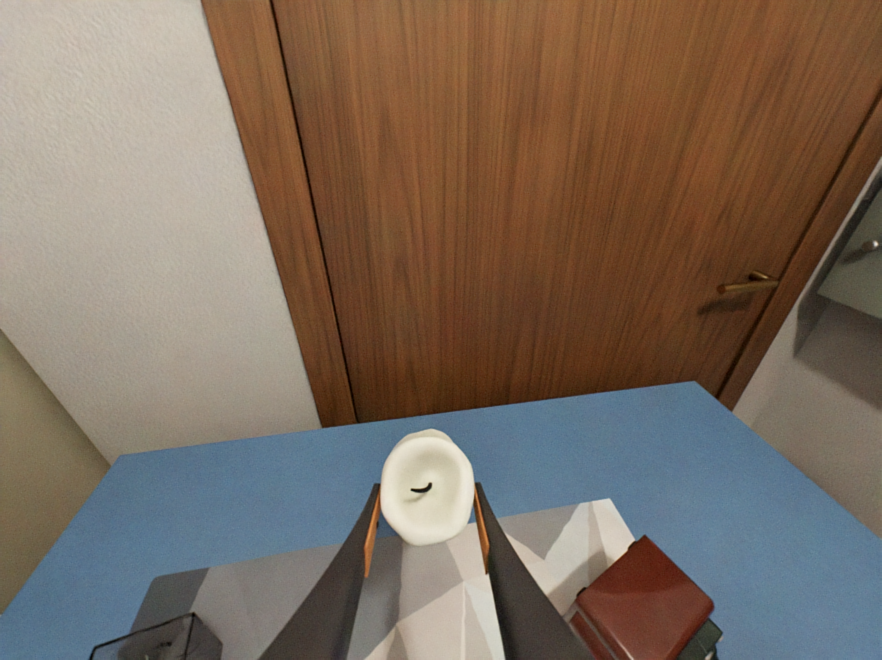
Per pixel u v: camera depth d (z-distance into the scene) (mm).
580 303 693
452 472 167
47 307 534
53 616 395
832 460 867
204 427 700
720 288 677
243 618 389
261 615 391
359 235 548
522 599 113
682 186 603
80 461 643
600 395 676
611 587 318
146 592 411
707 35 492
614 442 582
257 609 395
